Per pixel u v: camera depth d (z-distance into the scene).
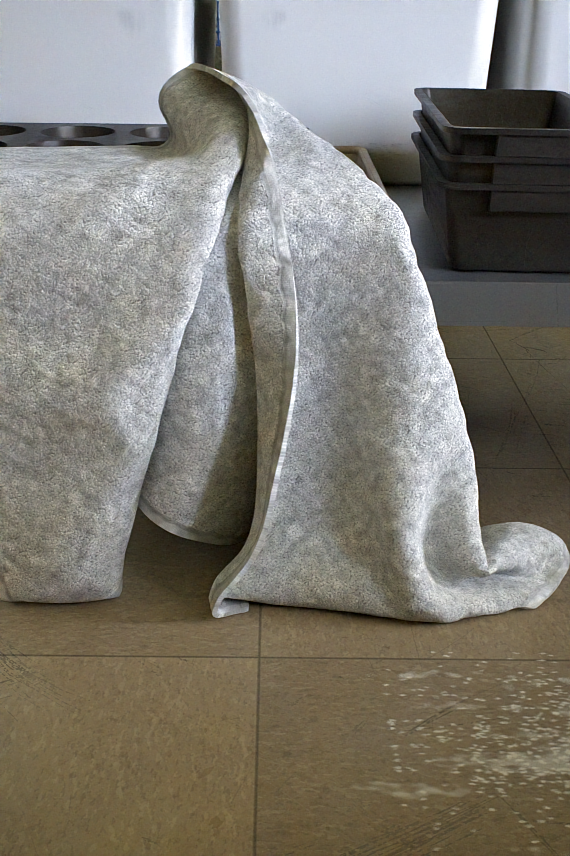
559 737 0.657
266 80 0.991
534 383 1.208
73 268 0.697
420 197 0.992
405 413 0.725
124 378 0.704
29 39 0.972
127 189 0.695
